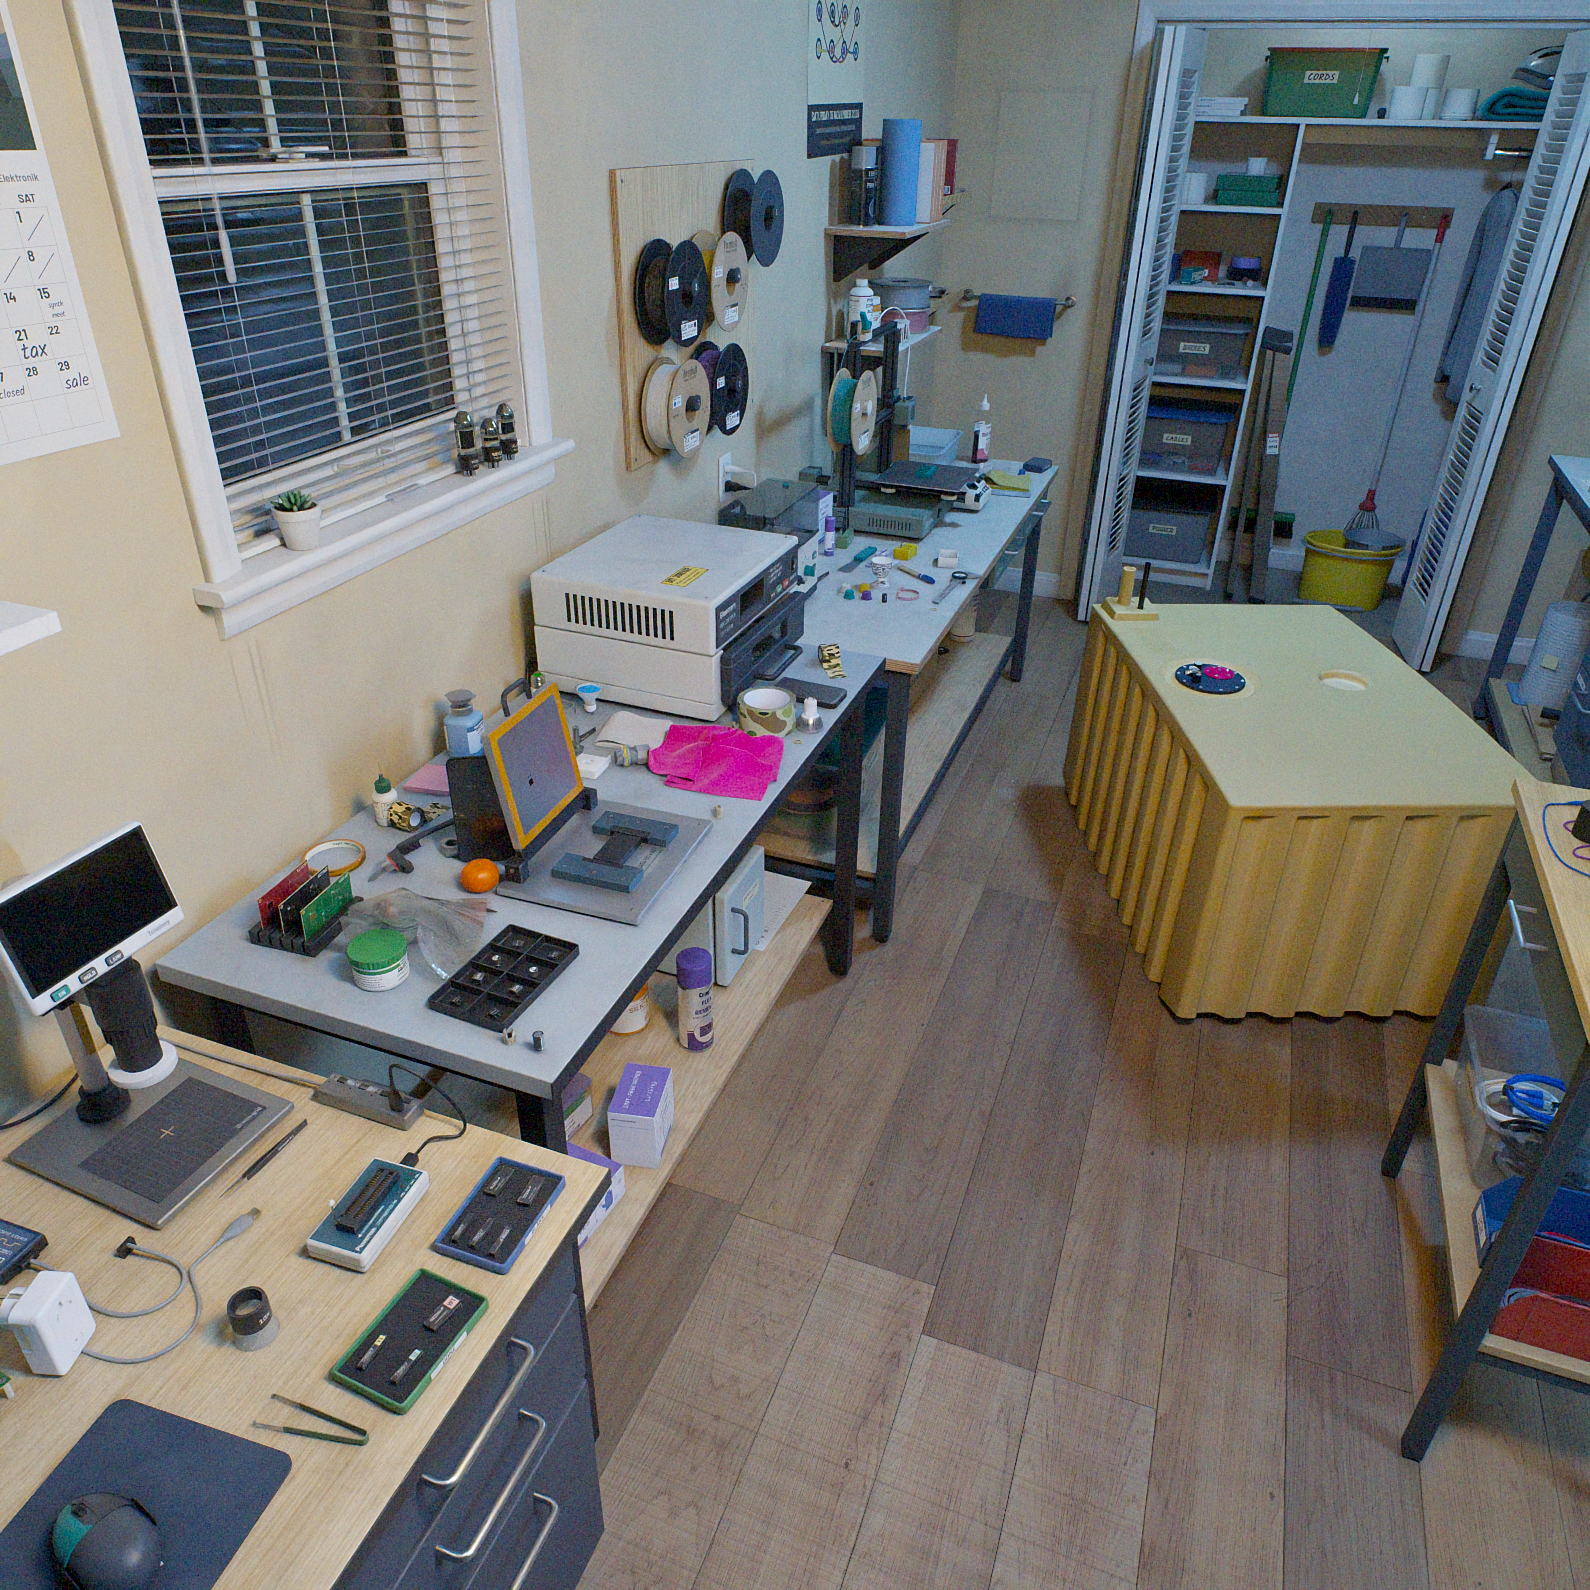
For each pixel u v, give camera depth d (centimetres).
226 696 156.3
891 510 314.4
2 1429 103.1
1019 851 323.5
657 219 236.0
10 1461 100.7
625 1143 194.2
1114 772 302.0
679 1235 211.4
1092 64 401.8
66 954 113.6
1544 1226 178.2
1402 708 265.9
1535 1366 161.7
